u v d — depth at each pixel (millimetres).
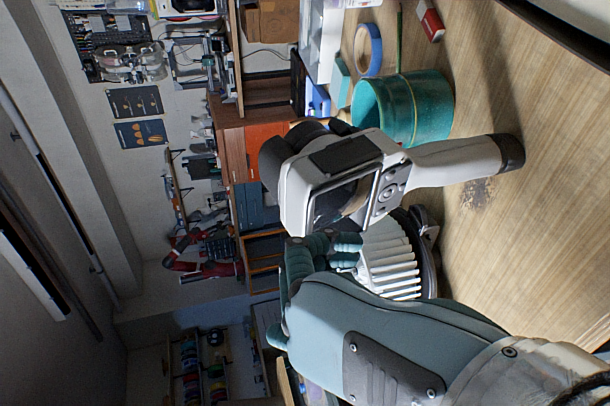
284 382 1937
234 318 5158
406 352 145
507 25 444
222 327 5227
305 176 354
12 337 2551
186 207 4723
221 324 5170
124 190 4333
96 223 3907
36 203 3166
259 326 4827
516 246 484
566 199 408
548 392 111
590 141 375
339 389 171
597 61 330
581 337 424
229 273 4043
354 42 790
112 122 3777
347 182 360
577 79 377
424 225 582
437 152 436
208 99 3556
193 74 3665
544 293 457
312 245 220
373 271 577
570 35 360
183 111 3884
